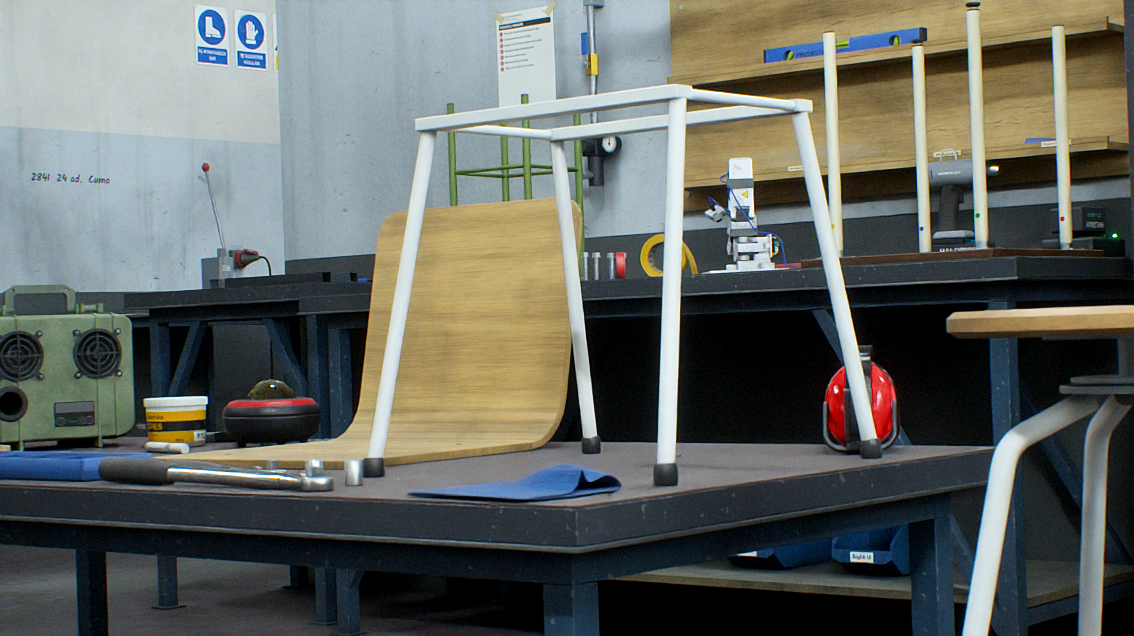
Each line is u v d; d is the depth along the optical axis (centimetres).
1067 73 447.3
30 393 325.7
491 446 274.5
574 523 189.5
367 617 534.3
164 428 324.5
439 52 576.1
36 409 326.2
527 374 292.2
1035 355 455.6
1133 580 422.0
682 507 202.1
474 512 197.9
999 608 383.9
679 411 521.8
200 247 927.2
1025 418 447.0
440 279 306.4
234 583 620.8
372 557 214.5
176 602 568.1
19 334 325.3
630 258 531.7
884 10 477.7
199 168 928.3
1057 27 413.3
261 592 596.0
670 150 216.9
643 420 529.6
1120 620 443.2
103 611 366.3
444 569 207.6
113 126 891.7
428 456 263.9
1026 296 388.3
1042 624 455.5
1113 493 443.9
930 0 469.6
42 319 327.2
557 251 293.4
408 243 240.8
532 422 288.5
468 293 302.3
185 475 232.6
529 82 553.7
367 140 595.9
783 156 497.1
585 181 541.4
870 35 474.2
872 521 239.1
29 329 325.9
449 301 304.3
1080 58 445.2
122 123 895.5
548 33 548.9
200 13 931.6
